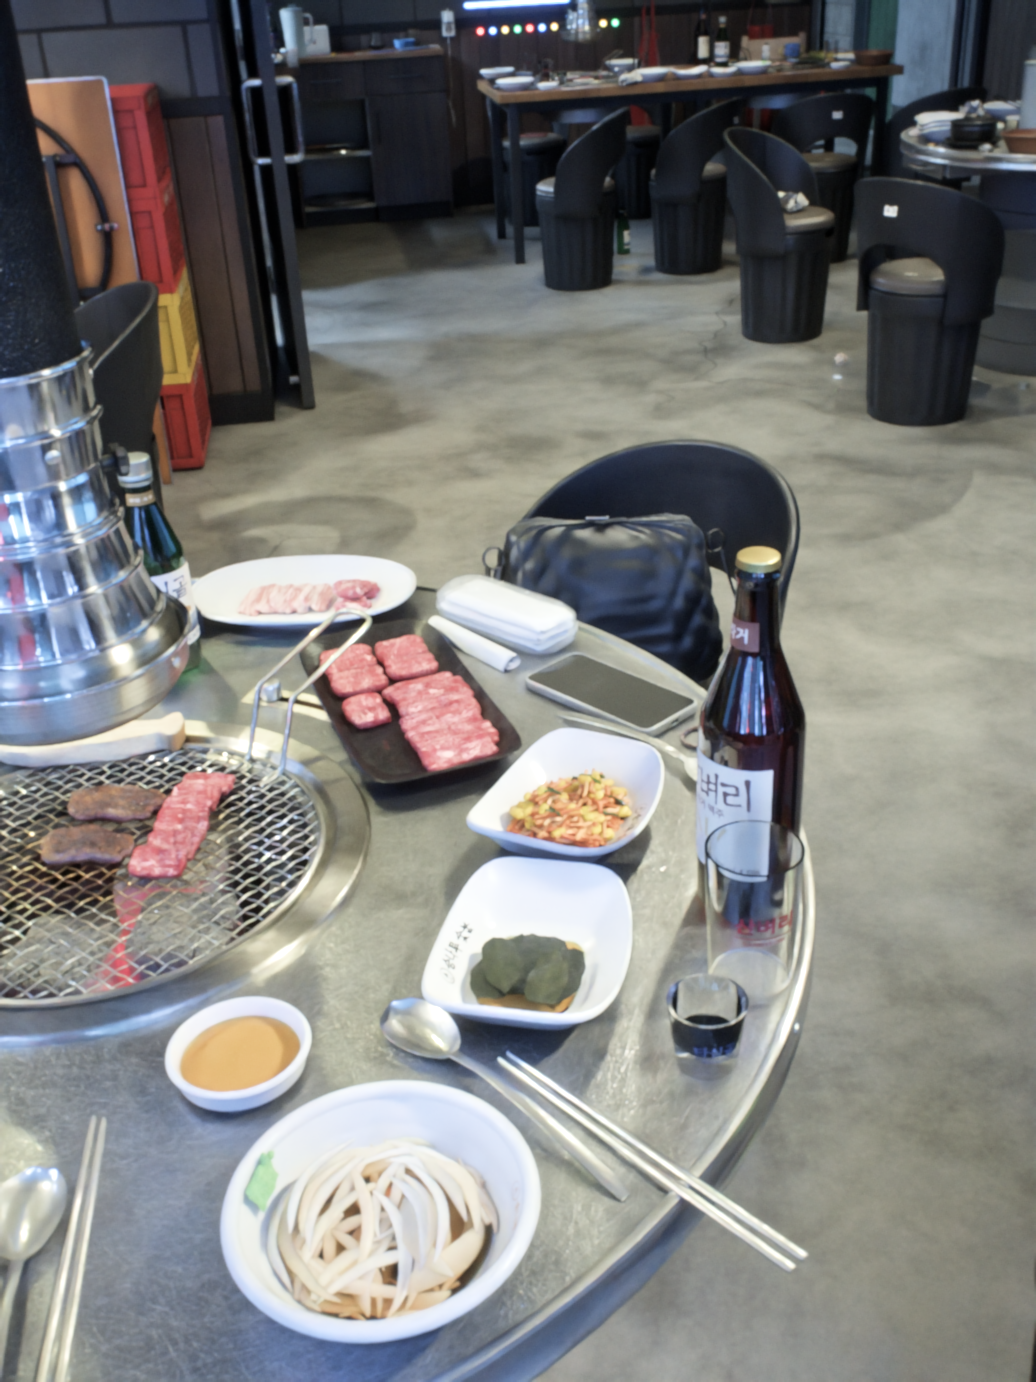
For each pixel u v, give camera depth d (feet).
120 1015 3.012
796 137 19.214
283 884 3.430
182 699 4.341
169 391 13.012
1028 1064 5.927
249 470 13.336
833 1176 5.450
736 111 18.949
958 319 12.790
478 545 11.371
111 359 9.370
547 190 18.849
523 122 25.687
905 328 13.029
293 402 15.294
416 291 19.933
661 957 3.126
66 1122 2.775
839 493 11.987
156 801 3.740
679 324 17.464
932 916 6.836
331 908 3.313
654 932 3.206
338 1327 2.158
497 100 20.087
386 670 4.341
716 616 5.930
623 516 6.508
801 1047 6.084
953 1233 5.187
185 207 13.604
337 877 3.420
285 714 4.221
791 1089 5.867
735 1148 2.689
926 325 12.940
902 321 13.012
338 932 3.267
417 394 15.322
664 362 15.950
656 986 3.041
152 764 4.066
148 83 13.057
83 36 12.802
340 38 24.618
